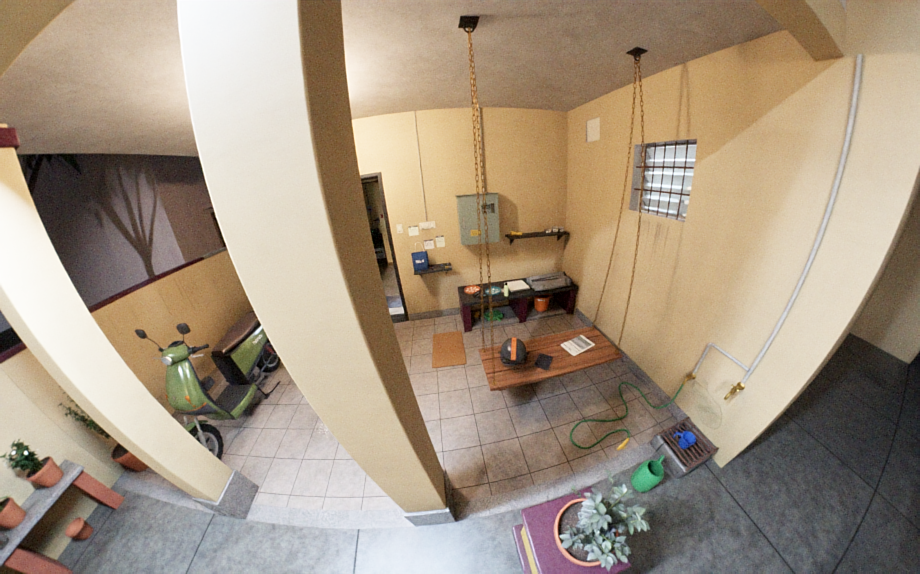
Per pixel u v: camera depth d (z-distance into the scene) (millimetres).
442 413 1859
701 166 1088
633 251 1886
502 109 2300
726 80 746
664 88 1151
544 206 2877
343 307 399
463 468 1405
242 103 227
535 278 2990
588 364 1682
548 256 3195
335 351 437
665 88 1143
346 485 1263
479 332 2915
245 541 791
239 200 286
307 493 1169
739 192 890
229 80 206
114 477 745
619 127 1700
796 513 539
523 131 2439
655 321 1706
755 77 600
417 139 2310
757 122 681
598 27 804
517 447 1520
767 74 541
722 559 560
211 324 2373
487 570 821
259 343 1964
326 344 426
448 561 871
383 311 599
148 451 547
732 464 981
